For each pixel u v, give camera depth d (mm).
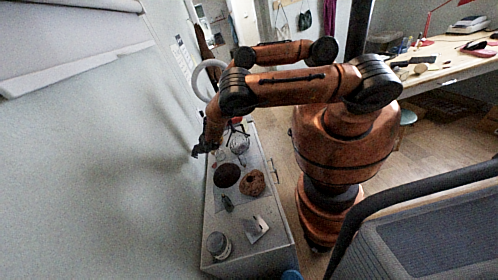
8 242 213
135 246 388
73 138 327
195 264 604
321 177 667
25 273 219
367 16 406
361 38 438
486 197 212
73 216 289
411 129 1689
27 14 299
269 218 664
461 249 183
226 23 5067
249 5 3109
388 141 508
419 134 1640
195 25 1845
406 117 1305
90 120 374
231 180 839
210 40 5402
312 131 552
